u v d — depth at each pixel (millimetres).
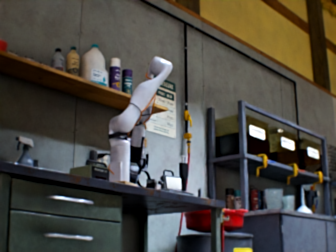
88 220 2306
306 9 6361
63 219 2206
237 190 4059
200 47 4230
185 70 3965
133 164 3439
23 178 2146
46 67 2762
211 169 3978
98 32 3408
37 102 2954
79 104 3185
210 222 3277
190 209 3076
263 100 4831
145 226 3334
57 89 3055
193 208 3032
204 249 3188
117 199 2457
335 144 5905
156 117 3683
